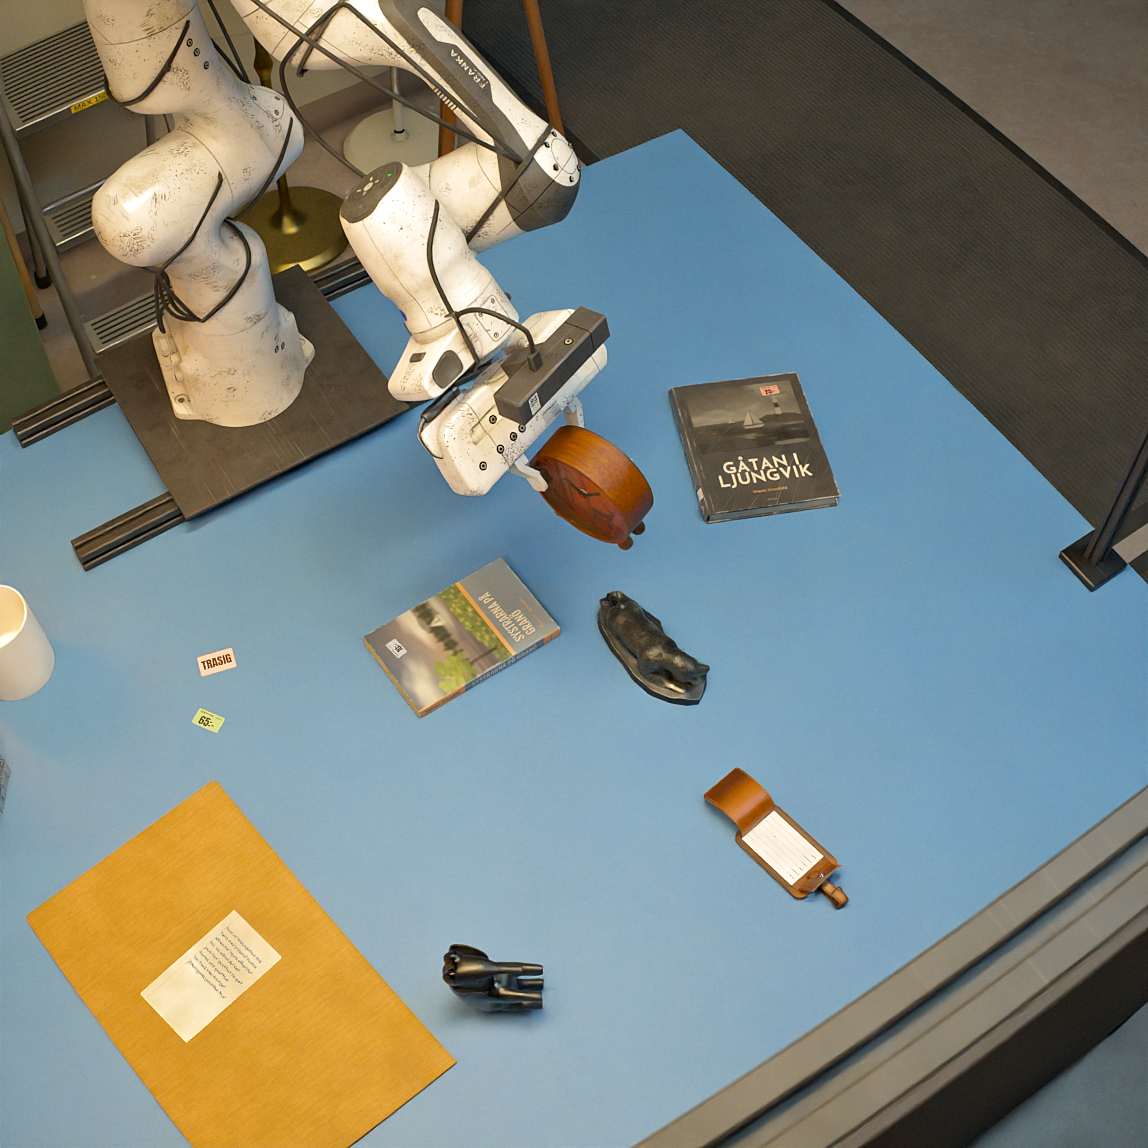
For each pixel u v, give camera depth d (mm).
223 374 1694
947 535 1718
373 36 1225
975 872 1483
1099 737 1570
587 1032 1390
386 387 1786
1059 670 1617
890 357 1872
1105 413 2840
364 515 1725
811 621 1651
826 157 3244
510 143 1267
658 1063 1373
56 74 2395
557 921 1454
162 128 3018
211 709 1580
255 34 1247
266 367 1711
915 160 3247
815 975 1423
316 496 1740
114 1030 1373
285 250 3022
